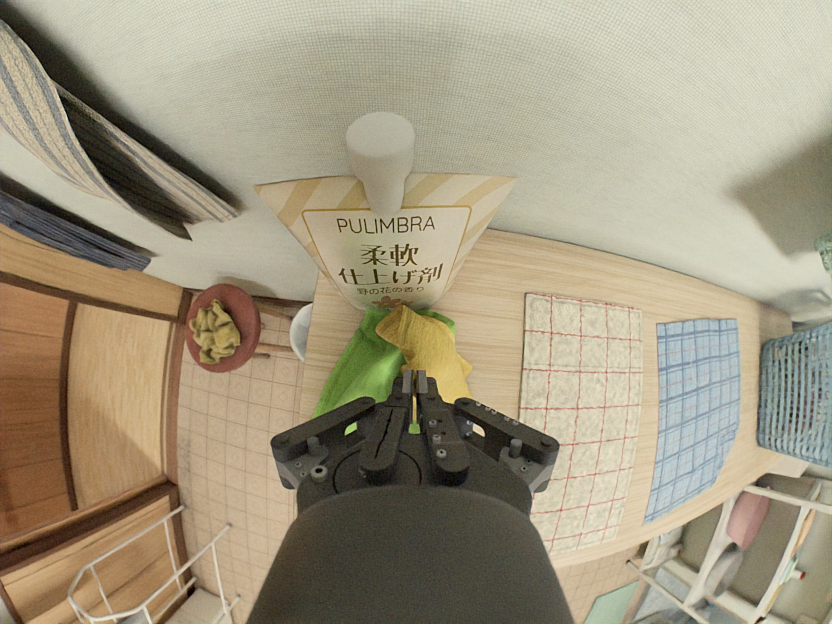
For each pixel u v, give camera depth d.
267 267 0.616
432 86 0.142
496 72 0.123
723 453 0.260
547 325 0.297
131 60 0.082
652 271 0.323
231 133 0.183
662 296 0.315
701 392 0.287
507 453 0.098
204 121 0.163
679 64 0.069
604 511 0.251
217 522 0.922
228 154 0.211
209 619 0.609
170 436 0.992
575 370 0.288
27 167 0.118
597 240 0.305
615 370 0.289
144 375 1.045
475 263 0.313
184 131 0.169
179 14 0.067
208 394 1.051
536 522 0.251
